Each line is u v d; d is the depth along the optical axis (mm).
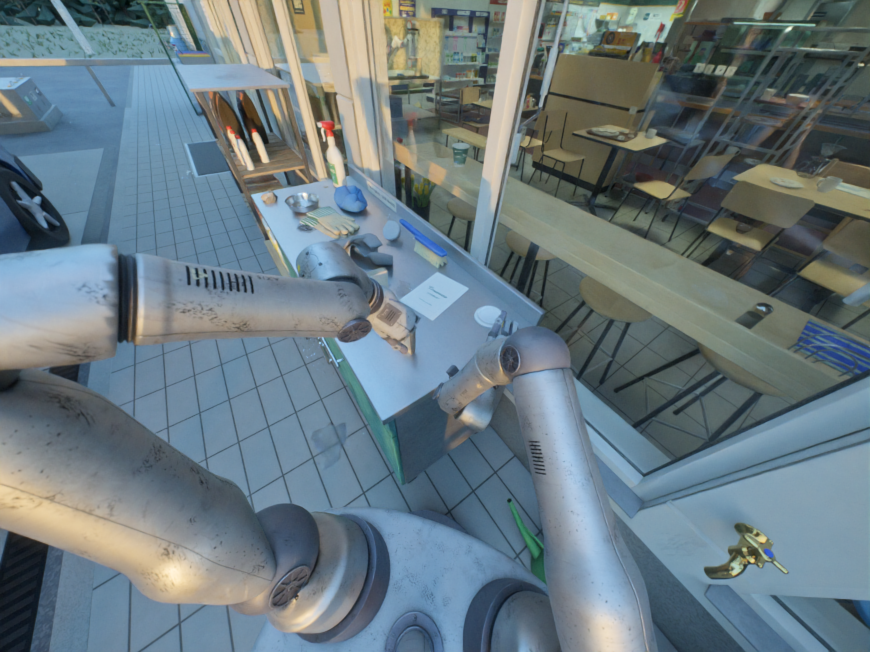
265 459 1347
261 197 1315
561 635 300
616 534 309
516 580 464
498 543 1162
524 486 1309
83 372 1631
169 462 245
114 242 2524
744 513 611
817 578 549
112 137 4489
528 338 379
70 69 8669
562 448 333
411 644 336
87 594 1021
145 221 2790
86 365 1663
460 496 1272
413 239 1155
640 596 282
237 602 301
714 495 649
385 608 454
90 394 212
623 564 293
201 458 1341
